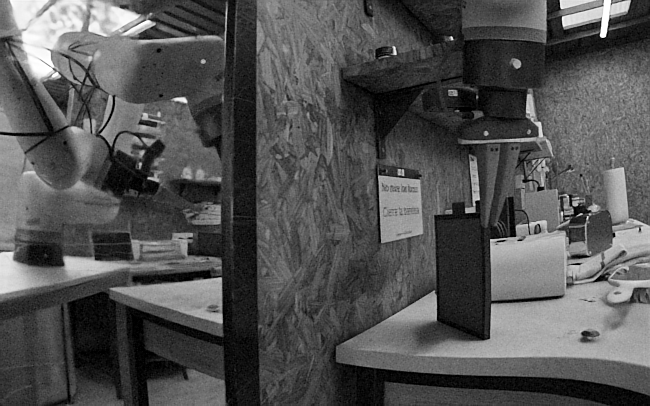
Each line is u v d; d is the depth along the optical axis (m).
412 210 0.756
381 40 0.804
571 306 0.468
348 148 0.611
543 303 0.523
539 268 0.564
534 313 0.483
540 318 0.453
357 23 0.728
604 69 4.593
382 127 0.701
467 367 0.371
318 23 0.615
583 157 4.561
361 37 0.729
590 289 0.527
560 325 0.403
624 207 1.289
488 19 0.416
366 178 0.639
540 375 0.319
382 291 0.615
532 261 0.577
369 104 0.700
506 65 0.407
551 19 3.908
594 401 0.299
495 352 0.370
